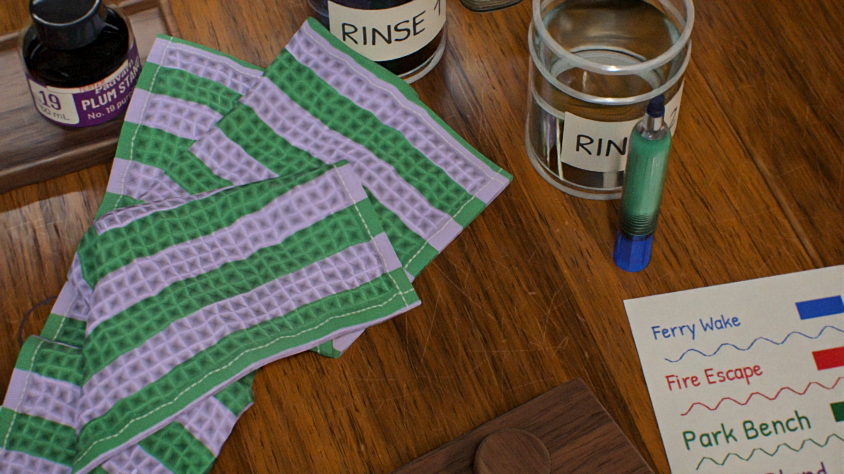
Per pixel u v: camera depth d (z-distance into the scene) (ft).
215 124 2.453
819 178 2.451
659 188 2.203
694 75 2.566
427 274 2.359
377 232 2.331
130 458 2.159
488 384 2.256
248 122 2.454
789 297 2.327
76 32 2.358
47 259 2.378
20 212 2.426
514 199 2.433
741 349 2.279
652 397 2.237
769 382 2.248
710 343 2.285
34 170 2.428
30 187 2.452
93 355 2.188
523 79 2.563
